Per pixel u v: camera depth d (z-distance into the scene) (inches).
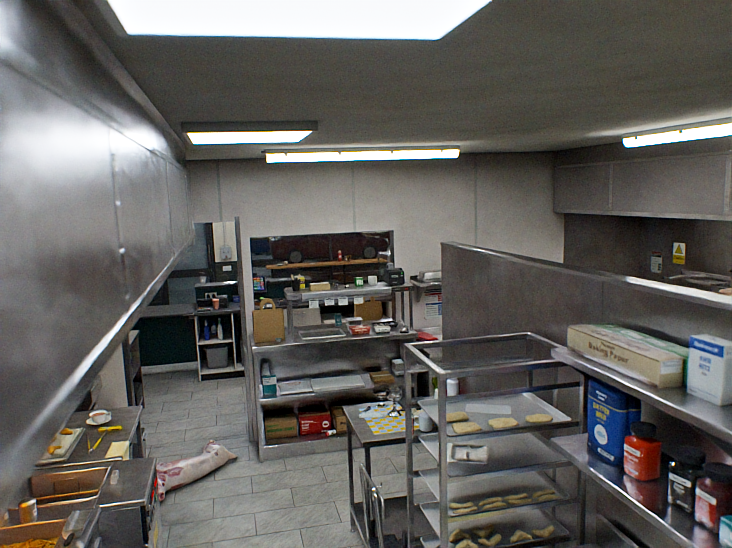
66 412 29.71
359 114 99.14
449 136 148.05
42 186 29.01
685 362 67.51
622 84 78.39
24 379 24.72
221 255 419.64
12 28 28.62
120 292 47.52
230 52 52.99
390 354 226.11
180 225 114.31
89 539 100.58
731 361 60.71
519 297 115.32
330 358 221.24
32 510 105.09
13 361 23.64
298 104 85.48
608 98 91.05
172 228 97.00
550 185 232.72
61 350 30.28
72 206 34.44
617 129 145.77
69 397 30.42
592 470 77.49
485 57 58.91
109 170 46.46
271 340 203.67
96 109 42.15
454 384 145.37
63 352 30.60
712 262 209.27
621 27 49.35
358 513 155.08
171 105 82.08
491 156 225.78
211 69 59.79
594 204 206.24
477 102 90.15
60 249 31.36
